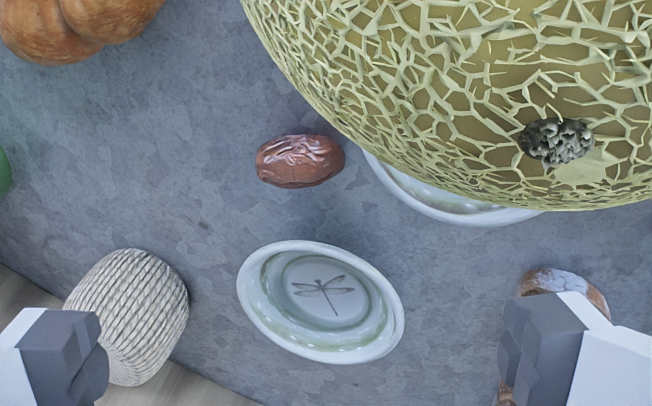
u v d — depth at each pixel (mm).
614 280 244
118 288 308
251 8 91
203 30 235
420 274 281
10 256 414
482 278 270
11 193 358
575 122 66
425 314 298
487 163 80
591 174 75
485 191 92
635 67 56
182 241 324
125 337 292
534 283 241
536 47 58
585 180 77
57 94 286
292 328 319
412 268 280
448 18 60
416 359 324
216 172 282
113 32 203
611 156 70
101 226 343
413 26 64
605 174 74
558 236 240
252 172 275
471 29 60
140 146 289
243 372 394
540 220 239
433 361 320
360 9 67
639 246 228
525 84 63
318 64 82
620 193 81
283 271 298
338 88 83
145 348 300
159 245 334
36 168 331
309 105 242
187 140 276
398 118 80
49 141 311
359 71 76
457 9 59
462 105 70
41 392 80
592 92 60
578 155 71
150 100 268
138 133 283
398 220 264
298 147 235
